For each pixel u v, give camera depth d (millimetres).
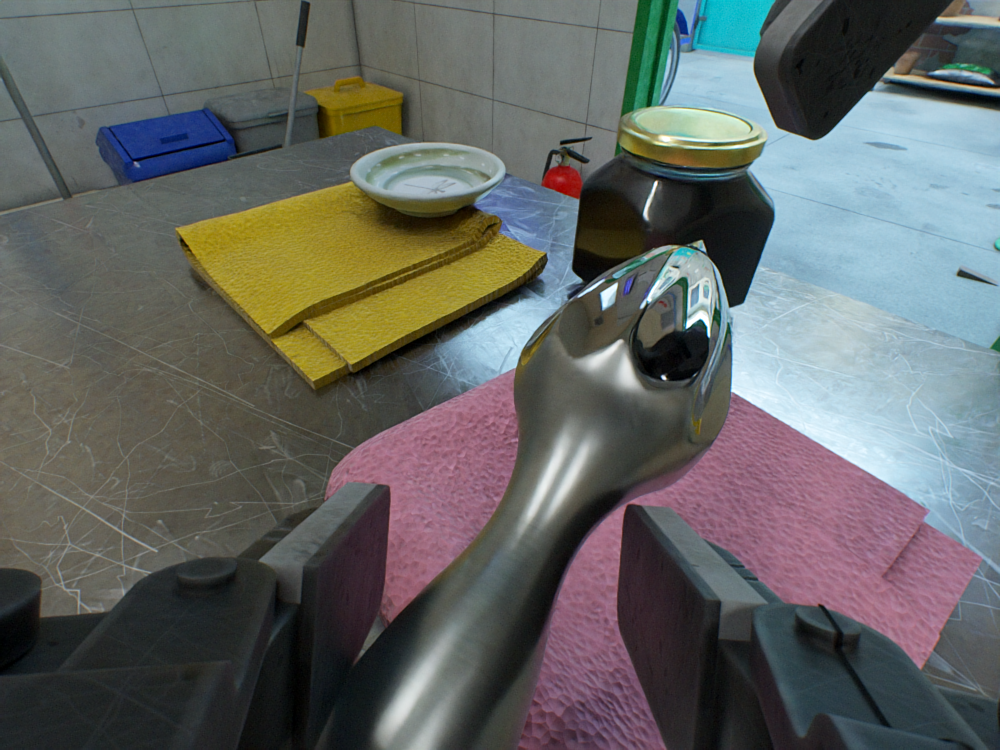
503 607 73
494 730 65
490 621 71
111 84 1712
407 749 61
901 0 83
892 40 87
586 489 85
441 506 168
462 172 361
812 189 2548
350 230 332
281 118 1834
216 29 1846
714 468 188
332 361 246
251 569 53
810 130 91
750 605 55
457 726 63
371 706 64
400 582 147
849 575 157
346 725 63
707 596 56
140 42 1716
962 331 1651
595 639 142
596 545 165
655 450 88
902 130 3325
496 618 72
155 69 1775
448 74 1926
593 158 1646
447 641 69
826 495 187
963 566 170
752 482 191
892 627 149
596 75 1518
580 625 144
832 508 183
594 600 151
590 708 122
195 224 315
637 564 82
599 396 87
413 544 153
